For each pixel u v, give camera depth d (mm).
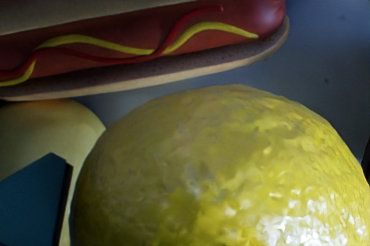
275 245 102
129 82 228
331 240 110
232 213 98
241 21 201
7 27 214
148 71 226
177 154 100
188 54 225
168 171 99
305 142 111
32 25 212
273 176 102
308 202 105
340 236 112
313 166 108
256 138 105
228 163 100
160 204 97
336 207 111
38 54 220
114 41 213
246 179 100
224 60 217
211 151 101
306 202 105
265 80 257
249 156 102
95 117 264
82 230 105
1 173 232
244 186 100
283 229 102
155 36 210
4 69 229
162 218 97
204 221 98
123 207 99
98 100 276
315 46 241
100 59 219
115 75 231
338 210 111
